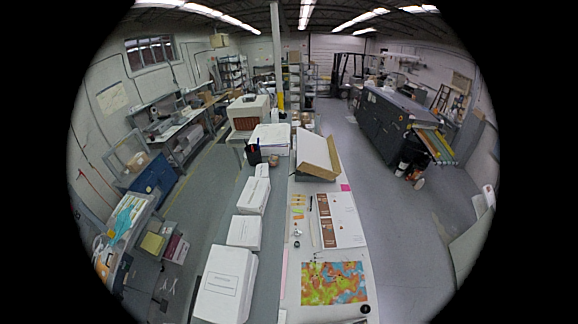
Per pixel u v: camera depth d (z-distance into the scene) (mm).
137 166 1641
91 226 629
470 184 1858
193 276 1310
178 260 1352
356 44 6046
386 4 1856
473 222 1252
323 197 1069
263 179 581
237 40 6147
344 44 6205
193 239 1677
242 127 2073
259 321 267
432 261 1144
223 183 2463
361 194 2113
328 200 1045
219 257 304
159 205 2097
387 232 1599
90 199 1086
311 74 4060
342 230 858
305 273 692
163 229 1355
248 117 1961
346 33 5830
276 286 341
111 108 1453
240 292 245
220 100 3987
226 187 2387
